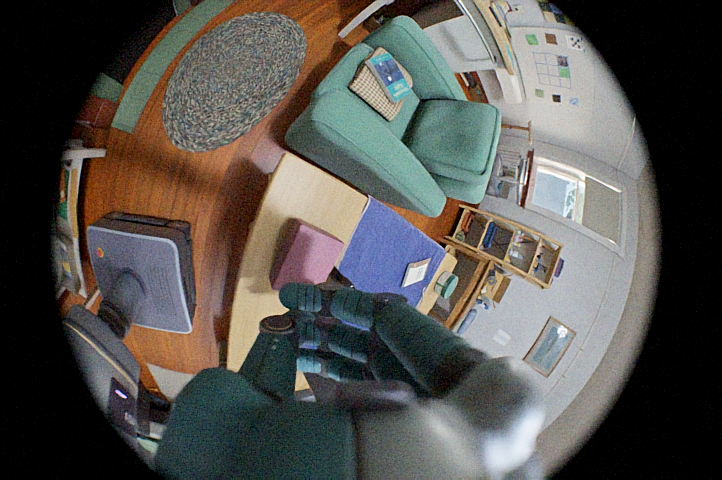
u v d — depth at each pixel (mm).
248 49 410
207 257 742
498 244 1756
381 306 116
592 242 687
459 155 481
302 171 222
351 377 125
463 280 2029
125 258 267
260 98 600
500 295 1366
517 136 1648
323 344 139
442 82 482
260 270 238
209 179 629
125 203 325
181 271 483
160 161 420
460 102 483
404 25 277
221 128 562
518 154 1533
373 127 395
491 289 1489
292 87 659
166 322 443
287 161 205
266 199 209
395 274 429
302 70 632
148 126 289
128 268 281
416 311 100
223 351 839
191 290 631
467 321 1572
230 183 702
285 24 407
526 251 1455
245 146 675
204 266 742
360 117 366
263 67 517
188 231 579
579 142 674
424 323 82
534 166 1509
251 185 770
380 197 882
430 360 59
